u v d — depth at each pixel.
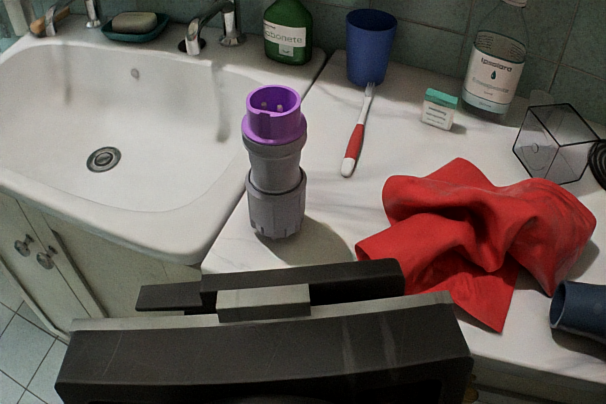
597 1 0.533
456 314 0.441
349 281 0.117
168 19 0.790
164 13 0.826
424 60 0.723
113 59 0.786
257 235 0.502
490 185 0.556
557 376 0.398
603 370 0.390
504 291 0.453
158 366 0.100
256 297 0.113
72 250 0.645
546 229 0.419
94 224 0.507
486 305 0.434
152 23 0.774
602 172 0.580
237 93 0.737
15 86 0.813
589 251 0.492
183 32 0.799
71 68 0.834
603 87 0.622
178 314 0.652
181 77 0.762
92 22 0.824
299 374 0.097
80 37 0.806
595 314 0.378
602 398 0.456
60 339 1.258
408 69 0.727
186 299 0.120
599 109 0.651
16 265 0.863
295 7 0.656
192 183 0.735
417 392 0.124
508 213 0.422
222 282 0.118
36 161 0.769
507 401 0.512
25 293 0.977
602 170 0.581
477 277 0.460
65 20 0.866
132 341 0.107
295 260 0.482
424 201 0.471
